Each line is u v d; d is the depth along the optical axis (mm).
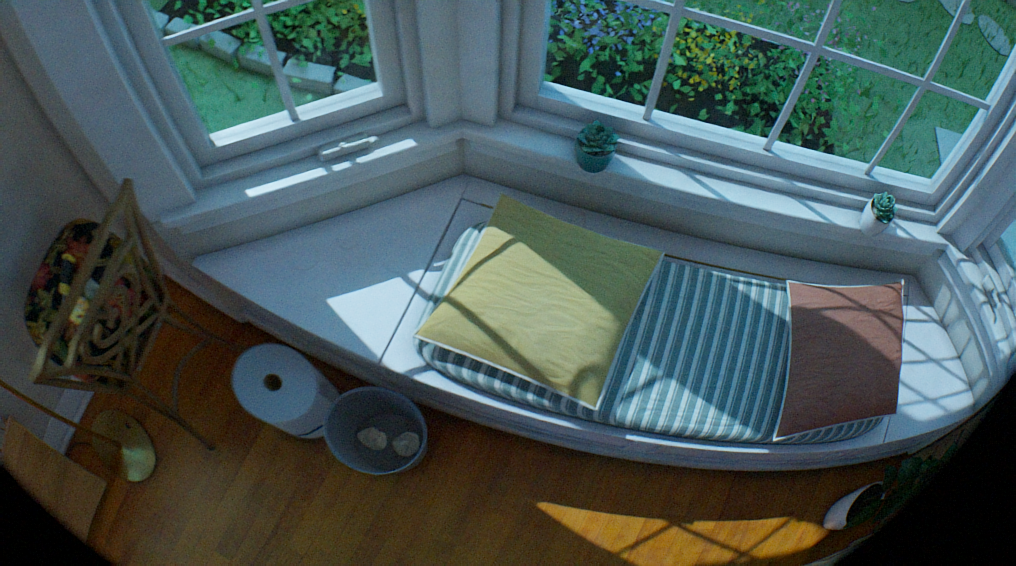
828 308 906
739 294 1066
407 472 1179
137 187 996
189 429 1101
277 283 1171
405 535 1019
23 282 991
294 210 1239
